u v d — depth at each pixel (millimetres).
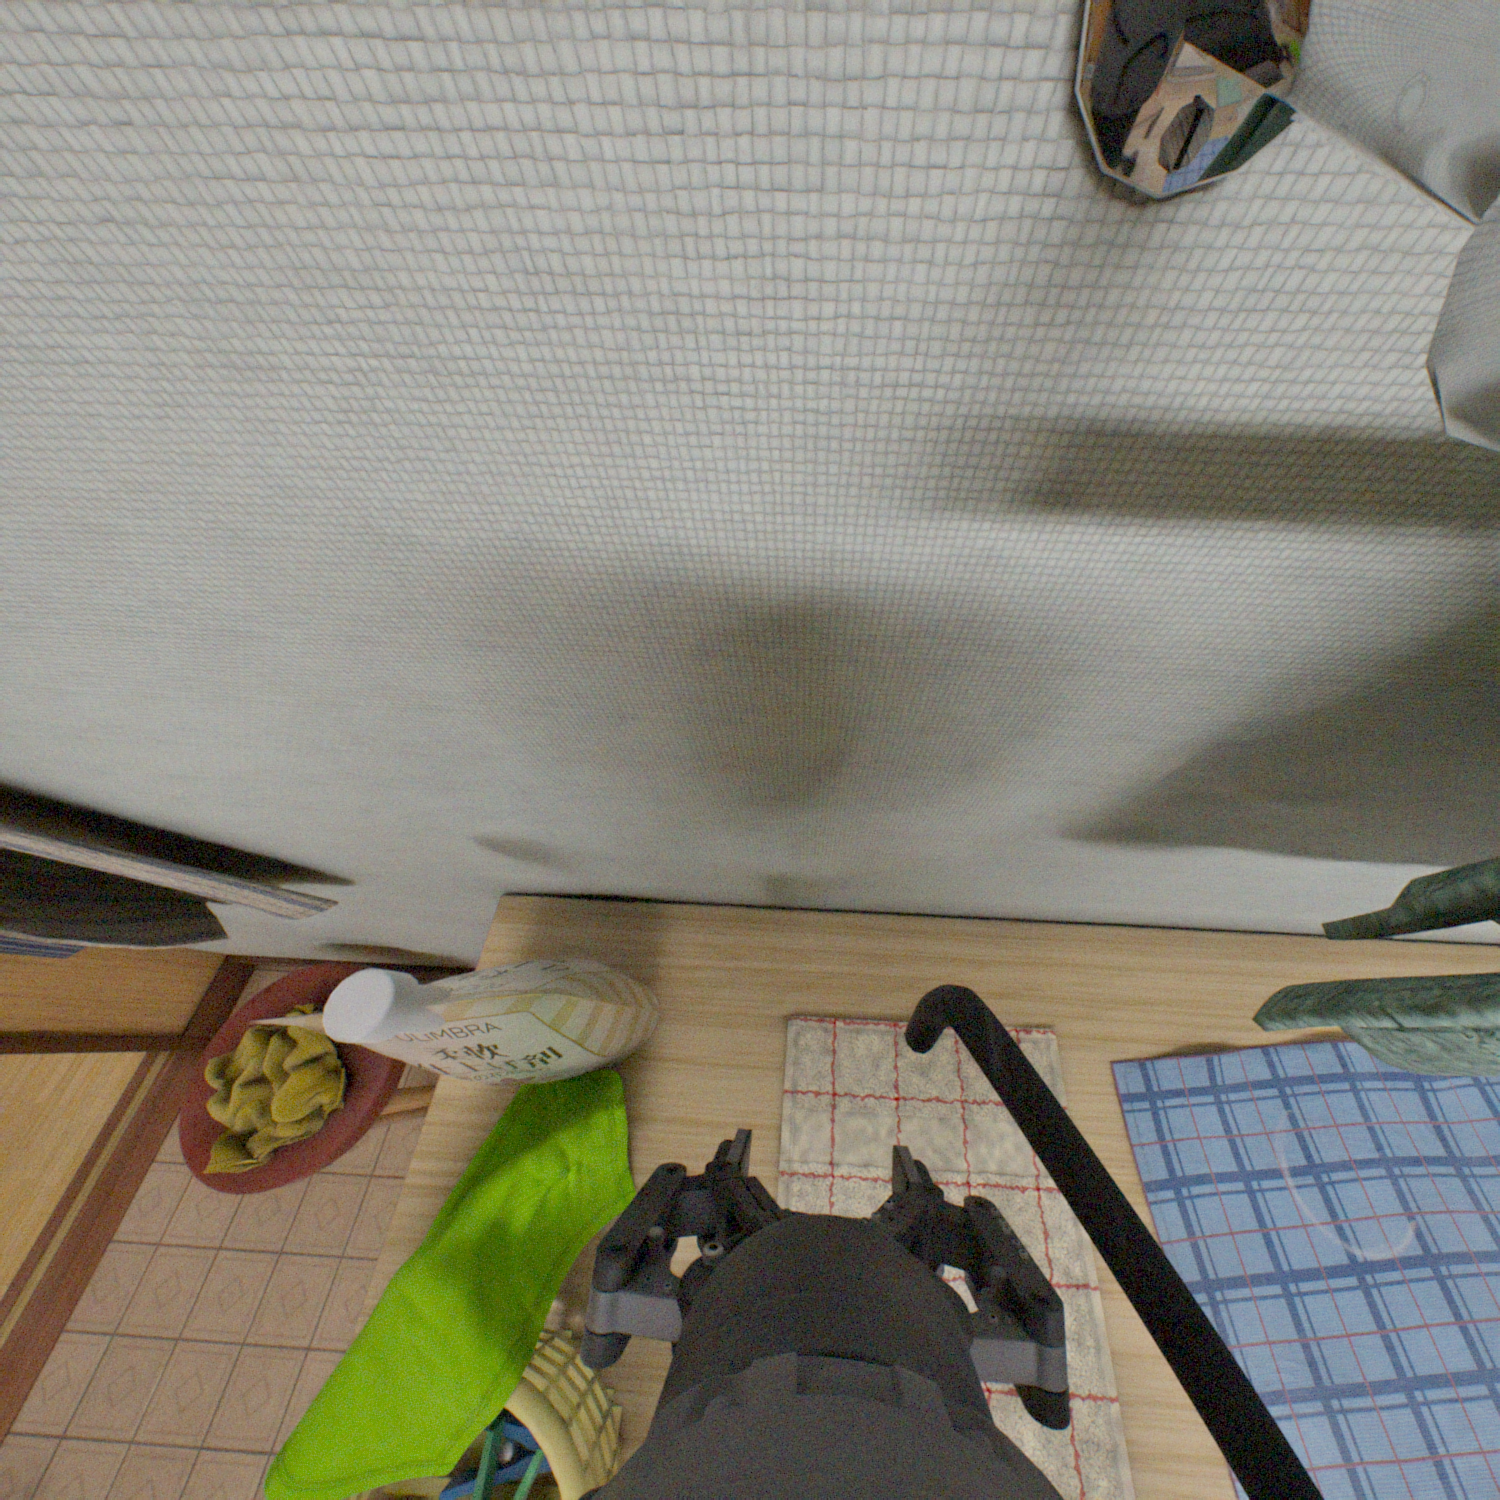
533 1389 244
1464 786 201
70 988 903
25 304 85
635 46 59
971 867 323
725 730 192
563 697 178
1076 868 314
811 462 101
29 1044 850
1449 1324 316
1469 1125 364
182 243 77
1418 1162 354
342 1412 235
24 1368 879
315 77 63
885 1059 381
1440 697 154
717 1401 71
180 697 191
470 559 127
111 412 100
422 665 166
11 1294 923
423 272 78
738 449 100
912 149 65
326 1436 232
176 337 88
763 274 77
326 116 65
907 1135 358
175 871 329
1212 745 184
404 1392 240
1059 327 80
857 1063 380
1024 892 367
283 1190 998
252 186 71
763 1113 368
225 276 80
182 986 1065
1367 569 116
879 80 61
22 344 90
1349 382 85
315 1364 884
